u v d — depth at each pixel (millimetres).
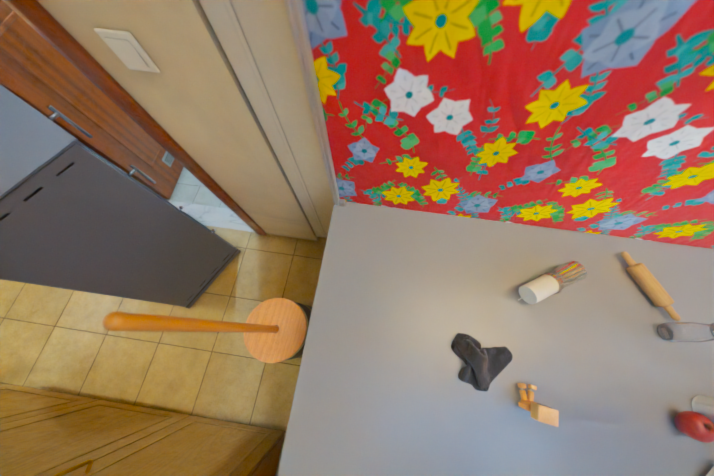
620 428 629
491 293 739
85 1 469
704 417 592
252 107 658
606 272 764
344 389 652
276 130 725
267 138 779
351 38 368
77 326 1403
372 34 359
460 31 341
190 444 946
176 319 407
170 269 1180
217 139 790
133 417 1090
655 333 706
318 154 799
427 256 775
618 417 637
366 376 662
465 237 798
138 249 992
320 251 1566
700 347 695
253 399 1294
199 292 1444
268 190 1056
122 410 1141
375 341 692
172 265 1178
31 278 754
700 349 694
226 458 891
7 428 863
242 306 1449
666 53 333
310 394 647
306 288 1488
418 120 488
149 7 462
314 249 1570
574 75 374
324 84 444
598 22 312
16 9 489
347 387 653
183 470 791
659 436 625
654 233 756
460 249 784
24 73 949
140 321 339
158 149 1545
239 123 710
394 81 421
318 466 597
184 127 760
